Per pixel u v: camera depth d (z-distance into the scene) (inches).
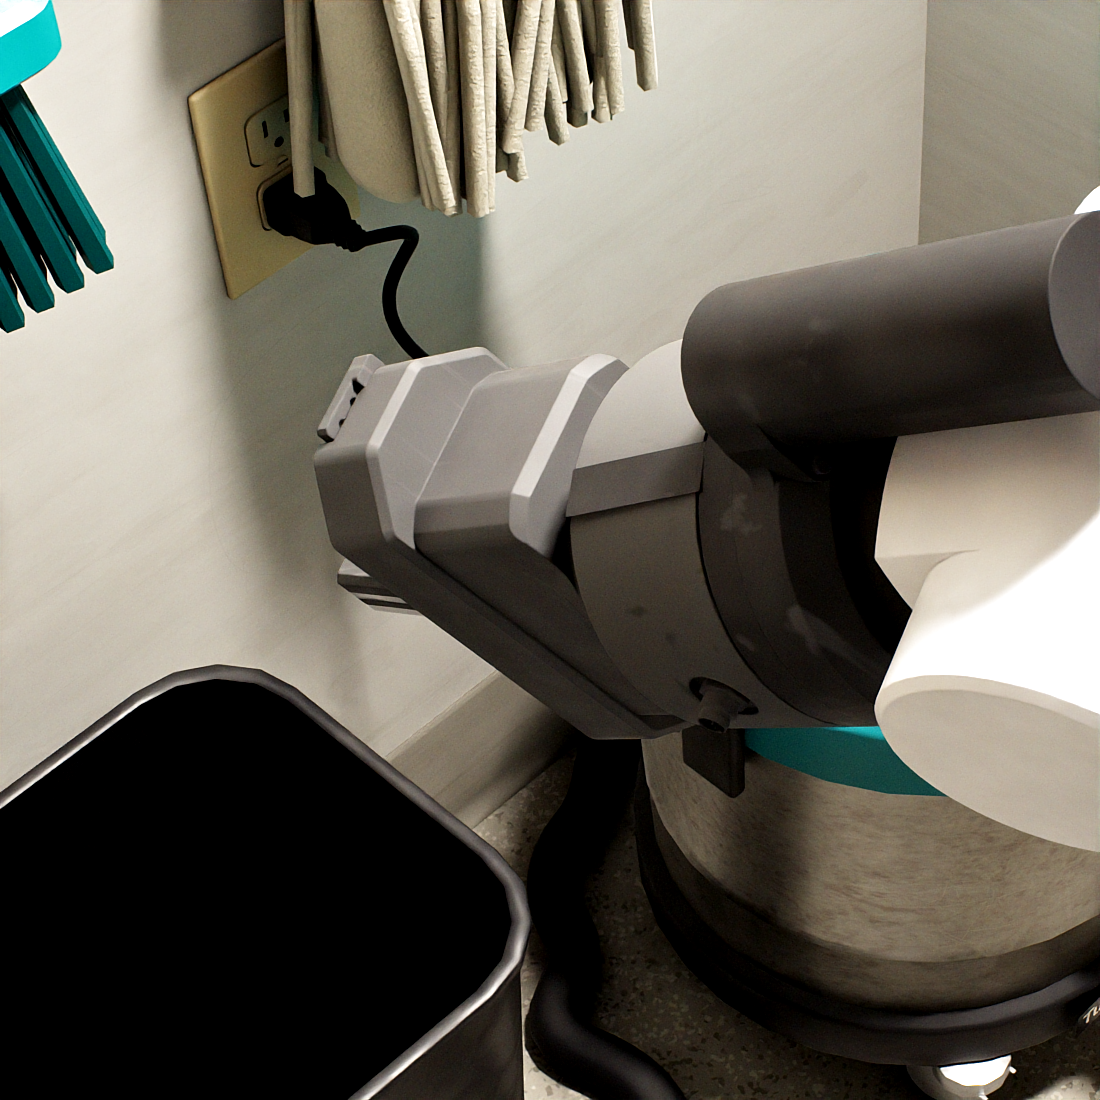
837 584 20.59
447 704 63.09
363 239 48.21
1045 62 60.18
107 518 50.74
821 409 19.51
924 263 18.64
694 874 57.33
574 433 23.48
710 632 21.60
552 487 23.30
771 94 59.34
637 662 22.57
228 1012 55.53
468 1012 43.93
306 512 55.18
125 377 49.01
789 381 19.56
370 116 45.44
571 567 23.36
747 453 20.50
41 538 49.67
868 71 61.71
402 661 60.73
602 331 59.50
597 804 64.59
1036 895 53.77
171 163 46.91
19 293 45.90
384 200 51.68
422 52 44.09
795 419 19.79
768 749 50.75
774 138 60.37
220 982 54.79
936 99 63.80
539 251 56.22
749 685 21.82
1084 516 18.52
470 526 23.56
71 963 50.93
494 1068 46.46
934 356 18.41
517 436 23.64
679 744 54.45
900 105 63.53
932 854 52.15
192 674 49.02
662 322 61.07
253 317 50.73
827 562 20.56
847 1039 57.14
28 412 47.63
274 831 51.97
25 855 48.42
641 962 62.93
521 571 23.70
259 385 51.93
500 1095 47.41
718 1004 62.04
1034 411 18.30
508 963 44.51
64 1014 51.55
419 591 24.88
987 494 19.13
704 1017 61.84
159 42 45.13
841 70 60.87
